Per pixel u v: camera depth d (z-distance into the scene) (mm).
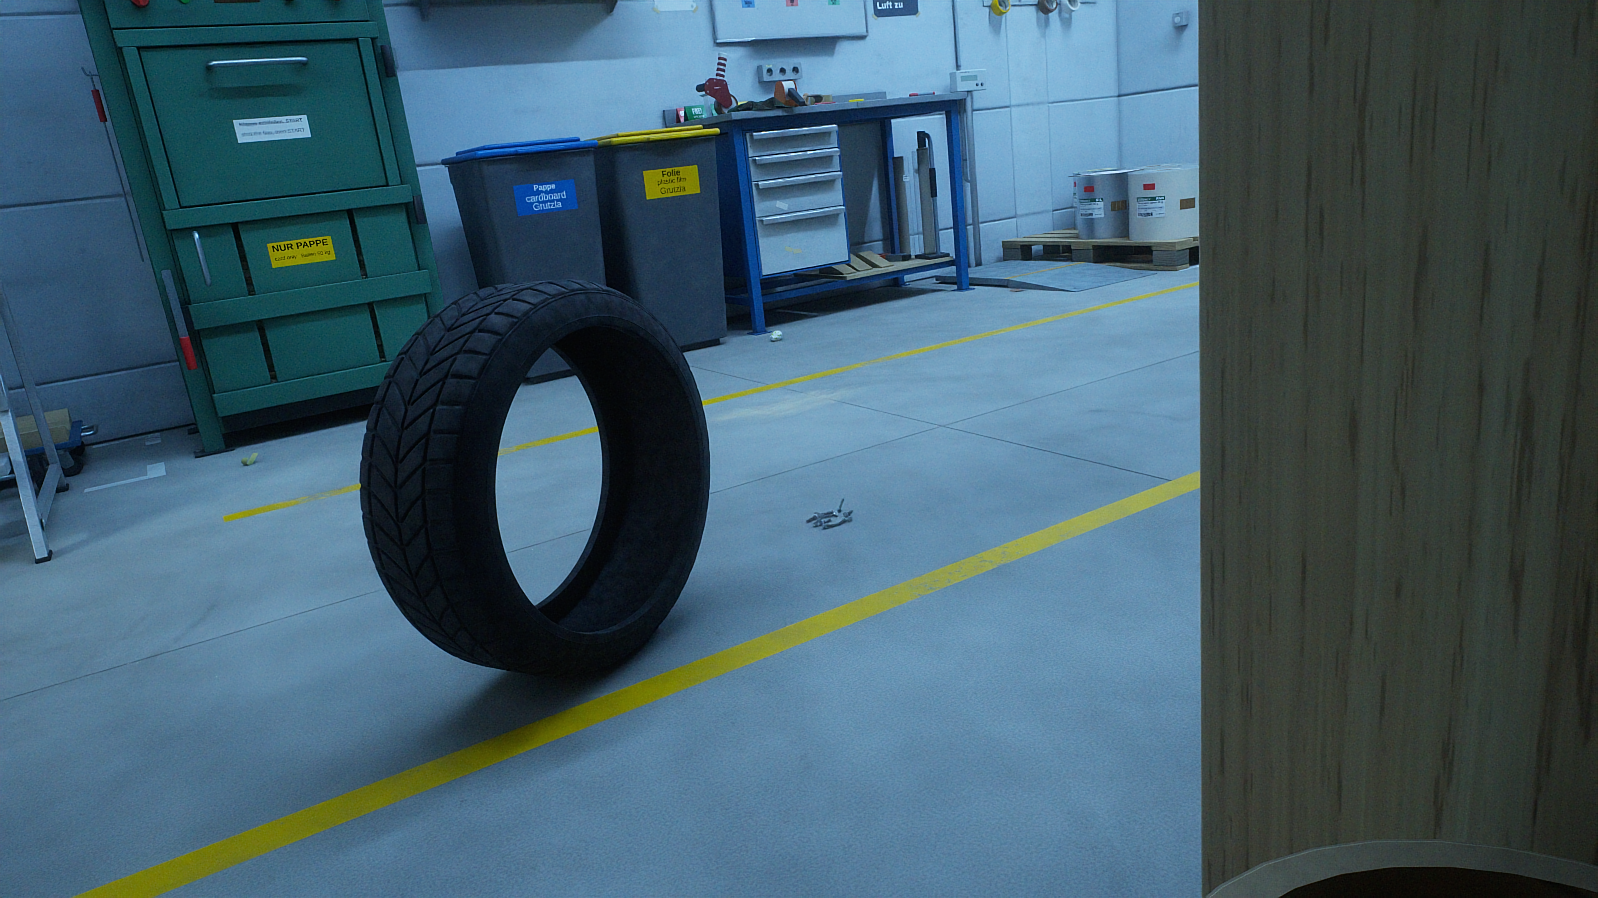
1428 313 163
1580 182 142
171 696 1720
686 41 4847
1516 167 148
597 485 2629
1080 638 1563
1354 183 168
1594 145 140
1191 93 5967
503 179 3813
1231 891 144
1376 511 178
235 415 3512
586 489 2606
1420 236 161
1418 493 171
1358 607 185
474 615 1381
